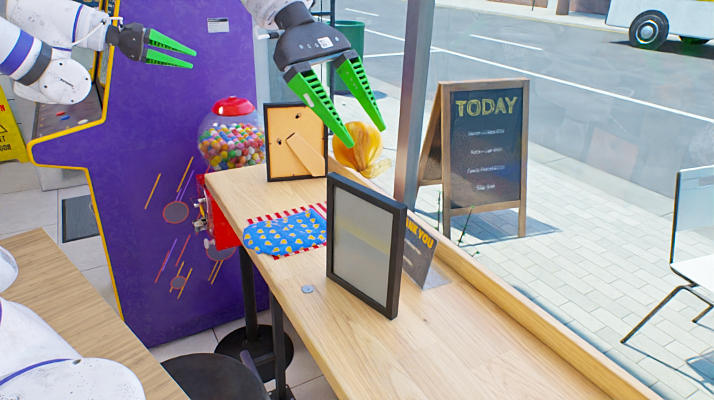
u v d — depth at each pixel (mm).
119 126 1565
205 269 1946
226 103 1472
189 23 1545
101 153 1571
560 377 716
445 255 970
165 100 1604
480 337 787
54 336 574
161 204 1742
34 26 1072
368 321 814
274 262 963
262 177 1330
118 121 1557
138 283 1824
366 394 678
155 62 1247
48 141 1481
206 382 1026
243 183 1292
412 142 1217
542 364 739
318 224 1077
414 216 1061
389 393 681
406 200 1291
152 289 1863
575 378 716
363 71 686
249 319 1870
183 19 1532
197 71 1618
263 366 1888
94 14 1115
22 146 3652
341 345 762
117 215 1679
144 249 1780
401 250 762
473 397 679
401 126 1222
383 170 643
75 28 1095
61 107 1781
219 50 1626
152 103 1587
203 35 1581
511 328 809
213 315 2059
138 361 850
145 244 1774
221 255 1957
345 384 693
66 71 997
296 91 613
